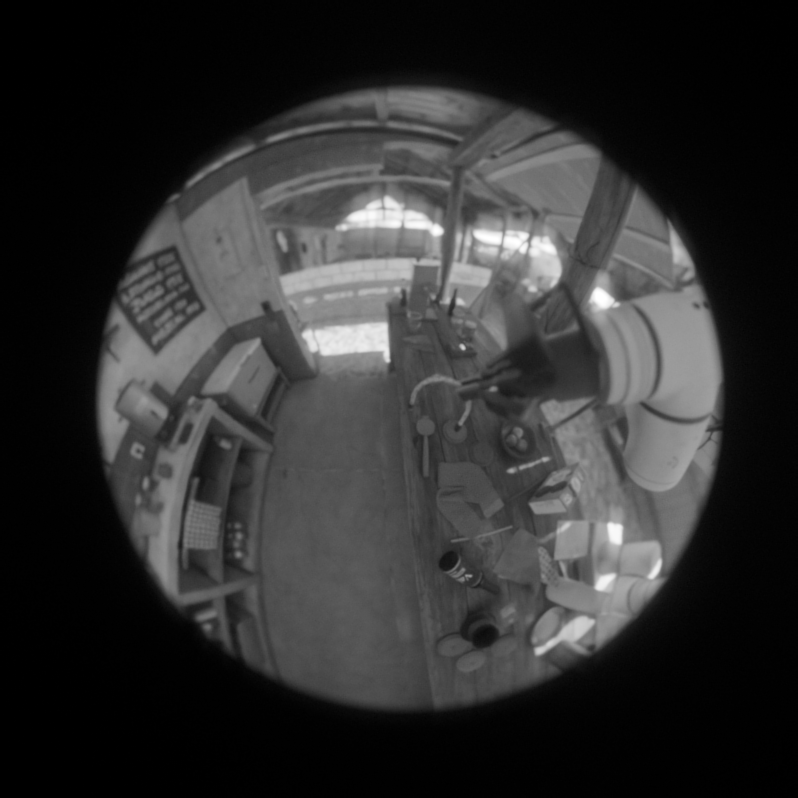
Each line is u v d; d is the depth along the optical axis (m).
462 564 0.268
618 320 0.058
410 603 0.642
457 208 0.669
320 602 0.559
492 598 0.229
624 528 0.629
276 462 1.228
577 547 0.268
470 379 0.212
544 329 0.351
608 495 0.969
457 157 0.309
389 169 1.573
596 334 0.081
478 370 0.781
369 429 1.528
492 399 0.160
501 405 0.146
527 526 0.361
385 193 3.256
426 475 0.444
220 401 0.877
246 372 1.036
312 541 0.875
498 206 1.567
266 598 0.435
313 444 1.388
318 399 1.707
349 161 0.325
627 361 0.057
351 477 1.243
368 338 2.455
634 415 0.086
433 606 0.231
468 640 0.129
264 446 1.164
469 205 2.082
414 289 0.882
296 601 0.510
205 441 0.777
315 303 2.514
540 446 0.536
